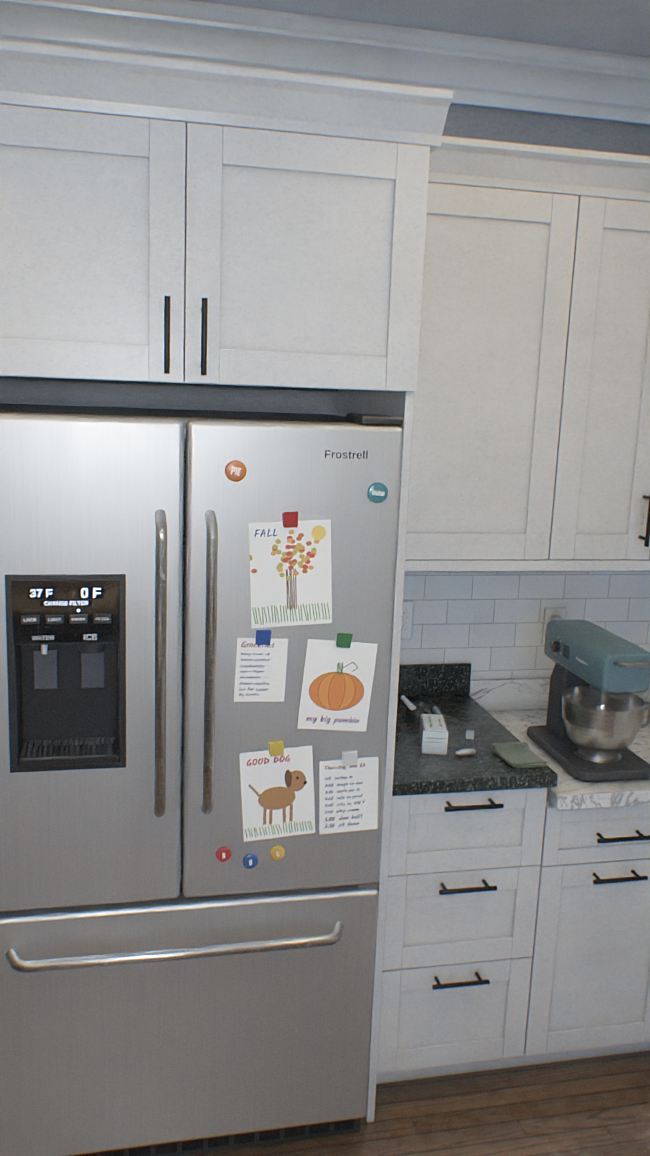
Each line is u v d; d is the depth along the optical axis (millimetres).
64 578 1910
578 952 2532
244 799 2085
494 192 2349
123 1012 2128
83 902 2057
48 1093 2128
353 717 2102
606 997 2581
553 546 2571
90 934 2075
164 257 1902
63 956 2071
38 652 2004
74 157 1839
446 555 2511
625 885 2522
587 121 2715
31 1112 2128
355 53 2499
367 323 2022
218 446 1926
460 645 2944
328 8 2348
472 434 2468
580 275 2437
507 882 2434
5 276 1855
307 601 2027
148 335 1933
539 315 2444
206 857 2097
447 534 2500
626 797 2423
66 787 1998
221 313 1955
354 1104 2306
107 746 2080
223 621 2000
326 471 1983
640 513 2607
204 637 1998
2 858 1999
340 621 2055
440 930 2428
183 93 1831
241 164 1899
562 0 2246
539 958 2500
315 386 2017
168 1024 2158
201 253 1916
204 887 2110
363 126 1929
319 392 2706
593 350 2493
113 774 2014
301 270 1972
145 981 2124
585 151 2316
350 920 2204
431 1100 2524
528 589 2955
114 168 1858
